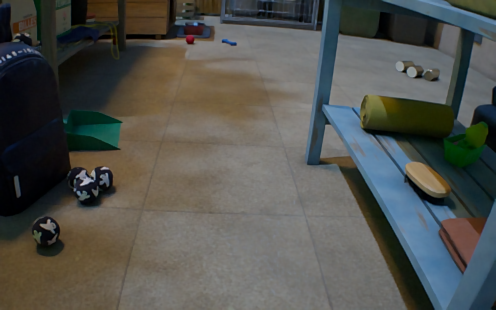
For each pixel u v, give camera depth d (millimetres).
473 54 3170
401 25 3698
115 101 1681
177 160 1248
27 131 935
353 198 1119
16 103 879
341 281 822
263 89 1942
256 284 804
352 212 1056
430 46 3946
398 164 872
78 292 736
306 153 1289
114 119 1468
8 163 876
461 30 1111
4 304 675
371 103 979
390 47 3464
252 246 911
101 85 1871
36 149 958
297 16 3843
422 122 978
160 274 809
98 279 776
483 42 2996
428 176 754
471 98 2237
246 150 1341
